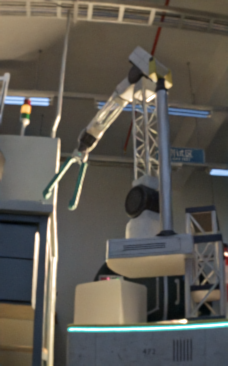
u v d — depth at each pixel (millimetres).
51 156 2830
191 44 4418
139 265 1756
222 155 6671
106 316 3567
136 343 1480
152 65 1944
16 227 1819
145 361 1444
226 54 4147
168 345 1446
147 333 1485
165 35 4310
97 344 1516
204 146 5649
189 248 1596
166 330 1470
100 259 6383
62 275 6220
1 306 1789
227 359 1367
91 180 6878
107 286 3671
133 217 1910
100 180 6896
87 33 4307
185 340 1437
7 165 2768
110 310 3562
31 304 1716
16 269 1746
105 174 6947
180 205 6880
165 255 1614
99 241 6493
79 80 5042
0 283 1714
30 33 4292
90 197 6761
